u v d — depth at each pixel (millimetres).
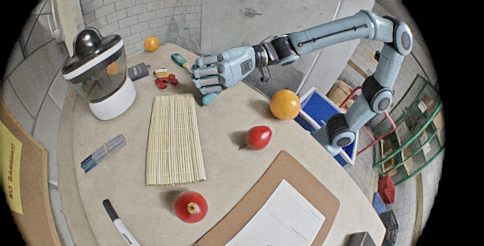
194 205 159
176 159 249
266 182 243
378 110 237
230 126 317
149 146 256
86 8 525
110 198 188
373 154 1434
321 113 974
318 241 166
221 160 266
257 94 399
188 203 161
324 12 612
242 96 385
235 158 271
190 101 338
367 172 1215
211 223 195
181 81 405
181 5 1446
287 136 316
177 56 473
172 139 274
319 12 648
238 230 188
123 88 276
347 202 214
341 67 861
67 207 108
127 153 249
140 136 277
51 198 84
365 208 195
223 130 308
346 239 156
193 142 273
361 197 217
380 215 605
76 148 228
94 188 189
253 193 229
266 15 1060
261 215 204
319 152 297
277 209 210
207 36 2032
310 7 675
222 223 194
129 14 1060
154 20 1391
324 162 280
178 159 249
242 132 310
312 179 250
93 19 728
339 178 255
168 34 1654
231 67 265
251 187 238
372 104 247
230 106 356
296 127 338
